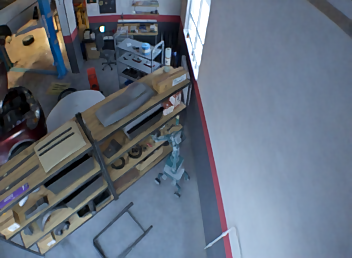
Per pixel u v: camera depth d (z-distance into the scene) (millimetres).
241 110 2034
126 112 2642
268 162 1511
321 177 923
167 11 6137
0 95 2797
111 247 3141
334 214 794
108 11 5848
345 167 753
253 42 1702
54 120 3569
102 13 5861
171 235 3409
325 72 886
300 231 1055
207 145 3360
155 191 3916
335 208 793
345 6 674
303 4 989
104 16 5965
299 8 1033
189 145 4694
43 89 5385
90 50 6259
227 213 2384
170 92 3045
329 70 855
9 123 3270
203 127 3620
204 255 3225
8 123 3263
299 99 1129
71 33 5045
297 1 1040
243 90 1972
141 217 3558
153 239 3330
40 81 5603
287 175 1251
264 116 1579
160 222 3540
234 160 2220
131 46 4548
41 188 2403
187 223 3576
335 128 831
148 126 3272
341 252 695
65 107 3757
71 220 3179
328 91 874
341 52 755
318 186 942
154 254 3166
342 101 778
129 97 2734
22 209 2158
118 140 3074
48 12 4354
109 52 5996
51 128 3454
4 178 1853
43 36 7497
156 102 2883
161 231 3437
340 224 741
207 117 3350
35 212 2170
